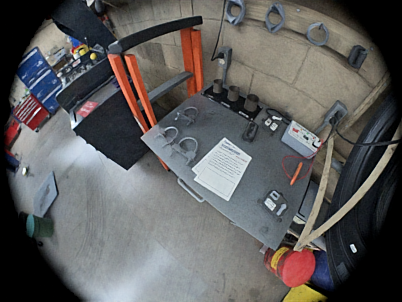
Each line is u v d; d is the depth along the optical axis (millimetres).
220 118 586
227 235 995
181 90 1157
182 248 941
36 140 1736
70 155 1481
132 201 1172
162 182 1285
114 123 613
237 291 685
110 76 623
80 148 1546
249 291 671
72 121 451
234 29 462
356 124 327
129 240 954
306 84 423
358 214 229
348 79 270
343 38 191
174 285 736
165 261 867
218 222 1065
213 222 1067
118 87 561
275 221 349
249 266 816
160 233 1013
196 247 946
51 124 1969
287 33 334
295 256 561
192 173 456
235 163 467
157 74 1236
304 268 487
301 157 457
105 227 999
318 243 219
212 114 601
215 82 666
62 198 1110
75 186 1222
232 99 630
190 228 1042
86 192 1192
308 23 244
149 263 846
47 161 1420
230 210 383
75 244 824
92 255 800
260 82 589
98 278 662
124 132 703
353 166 255
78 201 1120
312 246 526
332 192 633
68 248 771
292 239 895
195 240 982
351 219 171
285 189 403
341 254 124
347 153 426
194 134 544
